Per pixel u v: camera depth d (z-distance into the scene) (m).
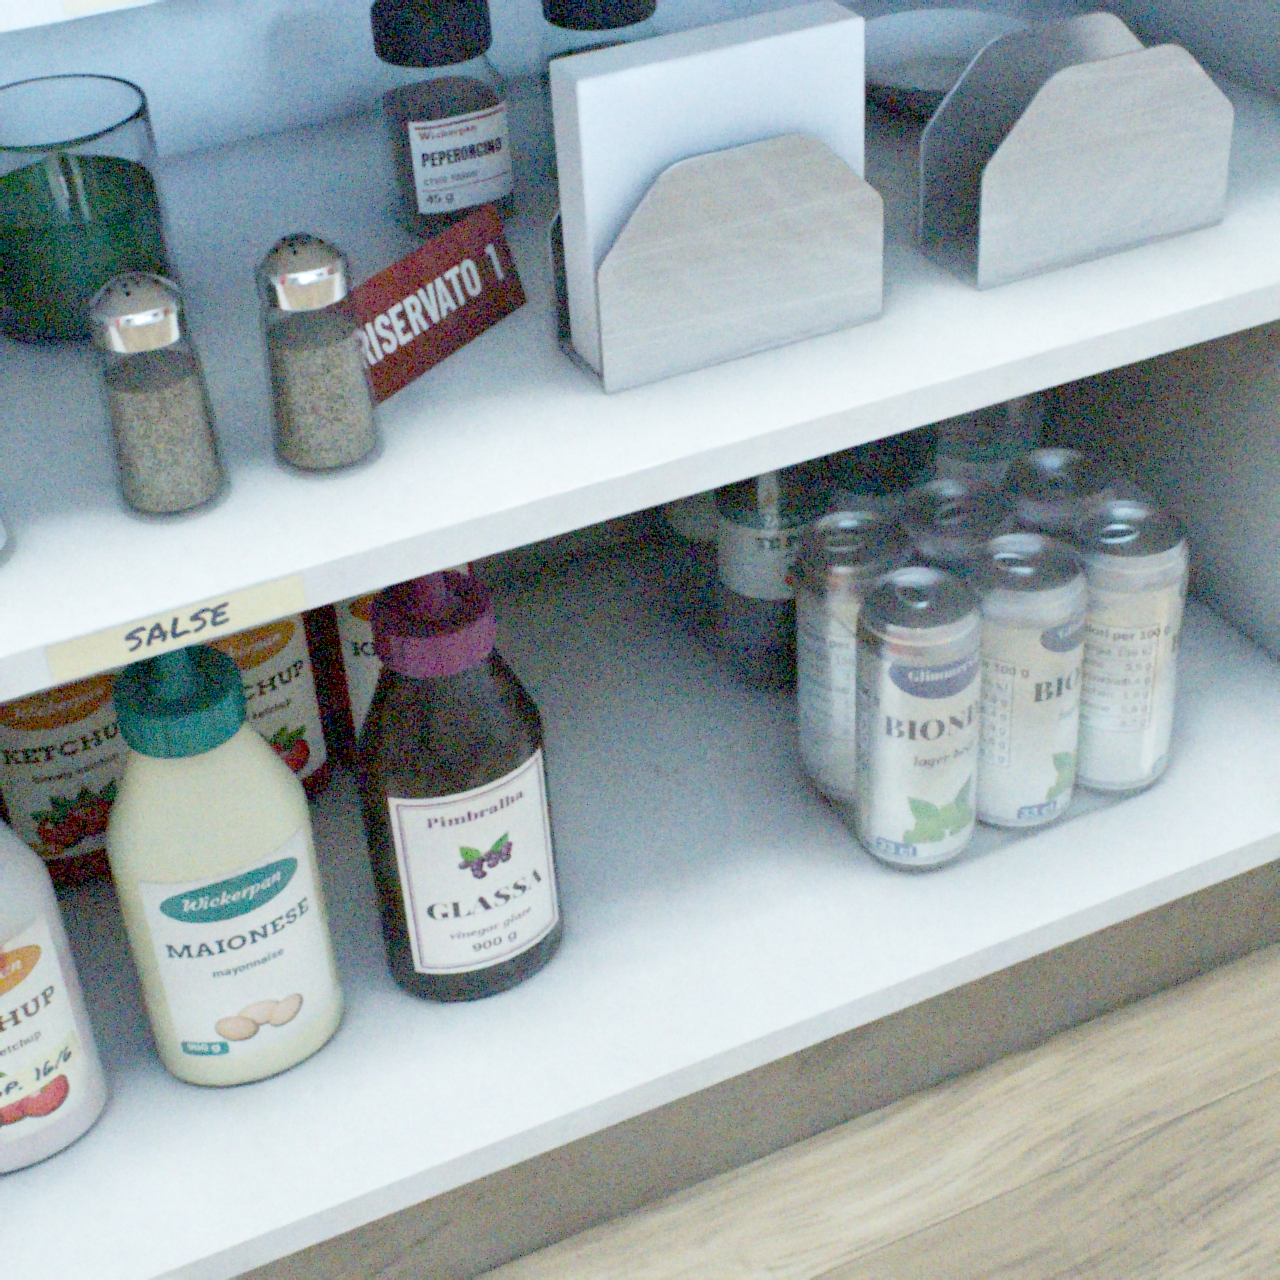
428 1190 0.926
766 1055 0.979
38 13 0.618
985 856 1.062
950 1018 1.075
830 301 0.864
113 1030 0.996
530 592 1.274
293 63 1.070
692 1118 1.026
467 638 0.894
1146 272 0.902
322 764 1.116
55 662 0.727
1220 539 1.194
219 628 0.749
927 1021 1.068
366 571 0.764
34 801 1.044
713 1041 0.970
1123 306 0.878
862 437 0.833
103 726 1.037
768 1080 1.037
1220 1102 1.079
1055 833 1.073
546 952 1.007
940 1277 1.002
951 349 0.856
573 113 0.790
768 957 1.012
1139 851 1.059
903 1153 1.063
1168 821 1.076
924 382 0.835
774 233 0.836
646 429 0.817
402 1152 0.927
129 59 1.034
